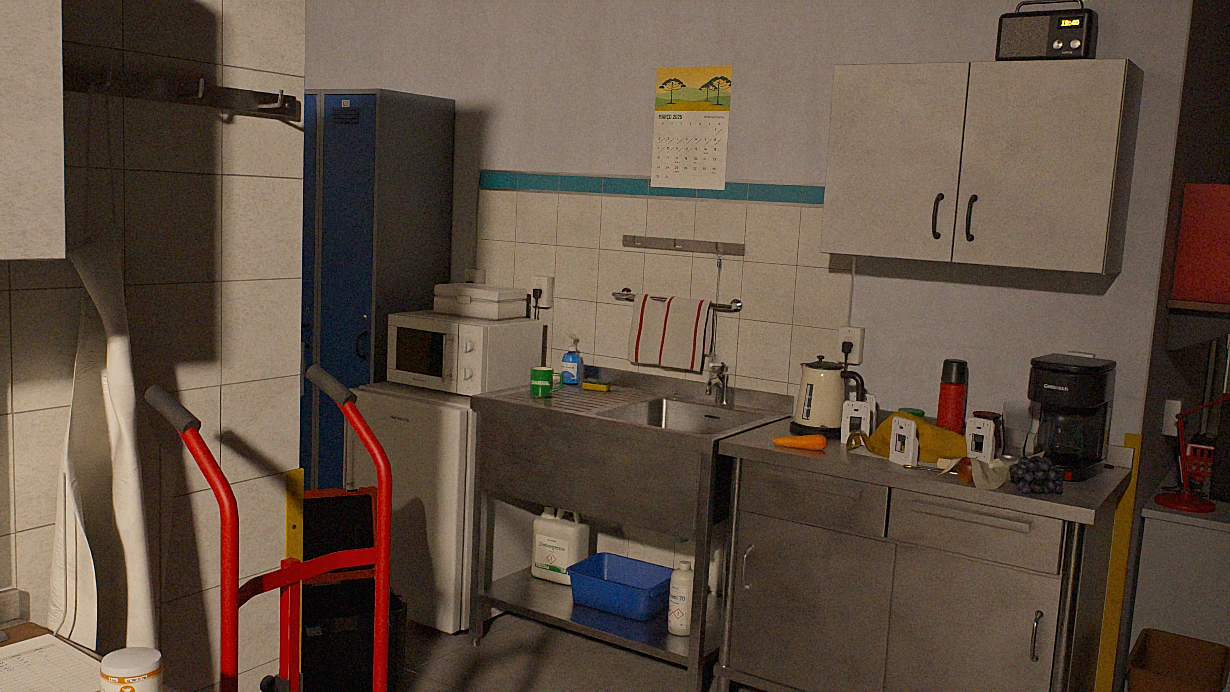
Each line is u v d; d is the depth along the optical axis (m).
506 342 4.006
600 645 3.962
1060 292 3.253
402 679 3.476
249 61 2.085
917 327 3.496
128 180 1.907
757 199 3.762
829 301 3.651
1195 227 3.269
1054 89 2.934
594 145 4.106
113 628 1.933
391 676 3.448
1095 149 2.892
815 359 3.696
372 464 4.027
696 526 3.394
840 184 3.282
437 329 4.003
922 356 3.496
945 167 3.109
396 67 4.613
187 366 2.050
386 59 4.640
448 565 3.863
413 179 4.302
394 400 3.939
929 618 3.009
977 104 3.046
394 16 4.595
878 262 3.548
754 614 3.281
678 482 3.355
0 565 1.798
